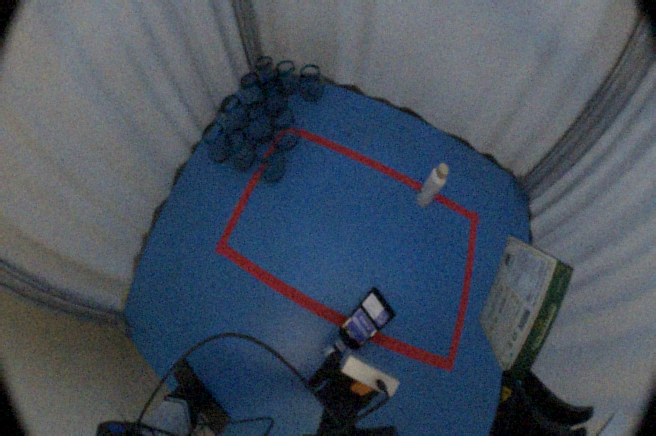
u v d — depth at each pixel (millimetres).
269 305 501
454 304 498
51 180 167
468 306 493
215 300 499
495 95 503
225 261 538
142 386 561
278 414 402
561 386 207
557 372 242
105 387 348
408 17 474
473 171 651
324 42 671
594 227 250
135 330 438
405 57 580
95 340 479
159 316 467
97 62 218
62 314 181
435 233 570
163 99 479
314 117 716
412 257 547
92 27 154
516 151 579
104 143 316
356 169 641
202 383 413
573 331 245
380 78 688
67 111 174
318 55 735
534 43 295
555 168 451
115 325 390
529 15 256
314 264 541
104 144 317
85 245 303
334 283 524
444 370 435
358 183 624
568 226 367
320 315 496
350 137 684
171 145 571
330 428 222
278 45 732
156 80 423
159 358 421
